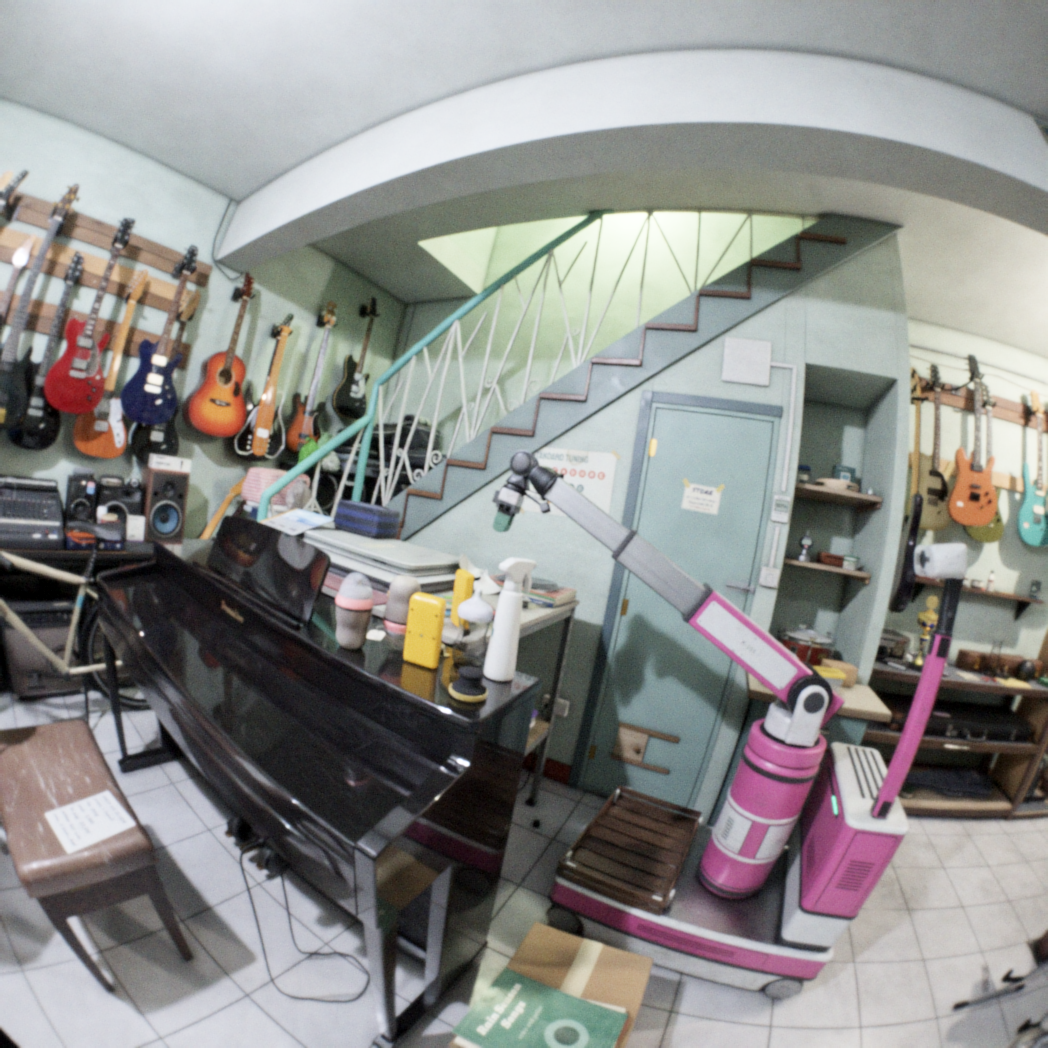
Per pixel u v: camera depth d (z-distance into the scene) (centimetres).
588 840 117.4
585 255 296.1
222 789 60.6
